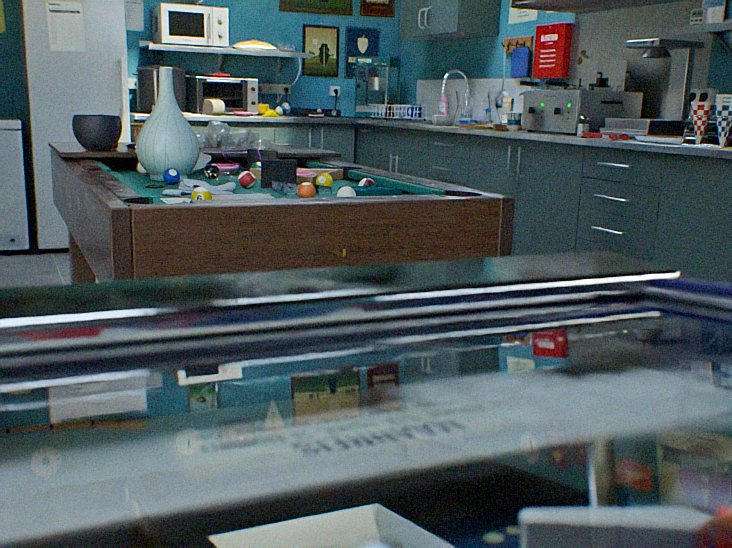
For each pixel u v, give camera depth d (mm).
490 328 553
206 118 5512
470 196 2061
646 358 558
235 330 431
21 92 5577
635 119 3932
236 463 374
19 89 5569
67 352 440
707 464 480
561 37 4667
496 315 553
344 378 514
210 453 388
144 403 464
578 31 4617
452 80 5886
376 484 494
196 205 1745
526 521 343
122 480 356
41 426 443
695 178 3177
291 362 497
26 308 406
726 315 495
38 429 443
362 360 517
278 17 6189
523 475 489
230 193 2275
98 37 5112
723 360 499
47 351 436
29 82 5007
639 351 564
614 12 4346
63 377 442
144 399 463
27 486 352
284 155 3015
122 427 435
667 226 3324
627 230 3535
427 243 1996
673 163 3274
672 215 3296
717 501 418
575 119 3959
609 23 4386
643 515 344
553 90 4147
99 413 454
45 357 436
